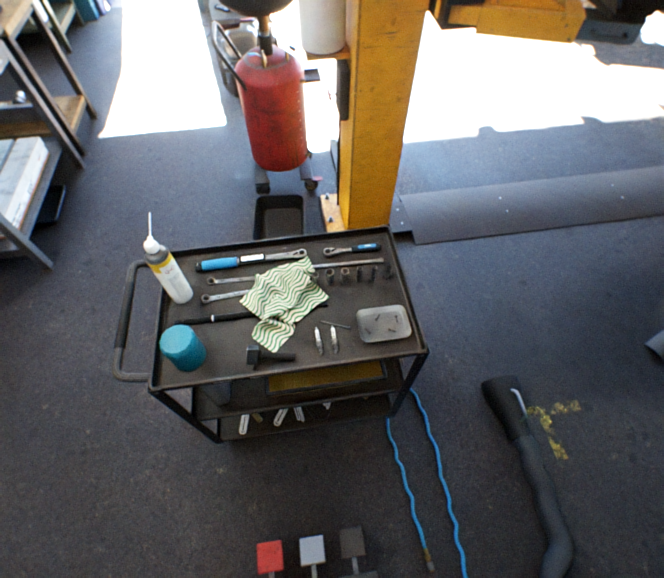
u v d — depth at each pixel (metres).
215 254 1.274
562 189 2.513
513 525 1.522
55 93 3.279
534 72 3.369
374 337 1.091
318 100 3.173
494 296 2.108
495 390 1.677
